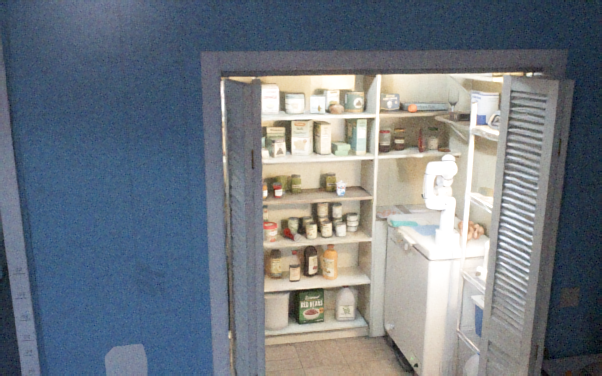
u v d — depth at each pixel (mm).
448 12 2036
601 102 2233
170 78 1914
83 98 1878
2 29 1787
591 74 2197
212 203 2029
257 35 1934
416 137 4376
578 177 2293
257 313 1938
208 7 1884
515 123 2166
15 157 1882
